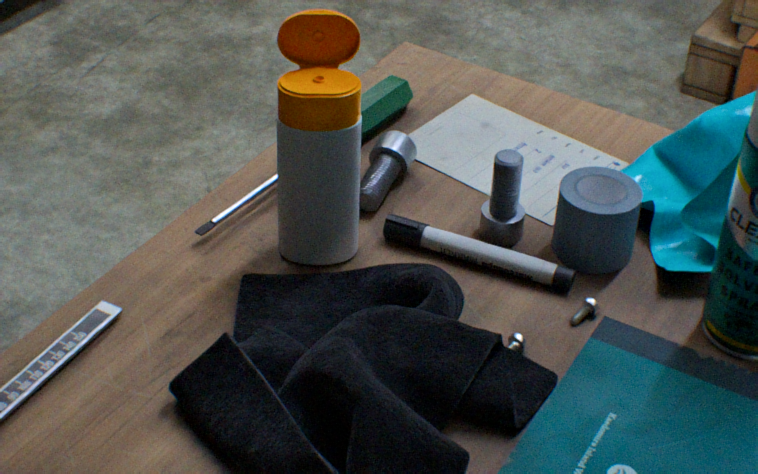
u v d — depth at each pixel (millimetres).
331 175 828
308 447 698
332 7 3092
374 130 1009
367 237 901
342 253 870
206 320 826
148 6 3064
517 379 785
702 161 936
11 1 3061
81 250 2323
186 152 2582
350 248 872
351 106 805
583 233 860
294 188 836
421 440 705
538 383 783
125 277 857
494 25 3048
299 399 729
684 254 890
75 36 2939
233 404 734
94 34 2949
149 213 2417
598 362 781
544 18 3084
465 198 942
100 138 2612
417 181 957
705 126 930
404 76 1077
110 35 2948
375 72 1080
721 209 906
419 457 705
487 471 732
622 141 1009
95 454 732
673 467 715
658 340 798
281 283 851
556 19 3082
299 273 867
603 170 887
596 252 866
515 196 882
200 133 2639
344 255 872
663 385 767
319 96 796
